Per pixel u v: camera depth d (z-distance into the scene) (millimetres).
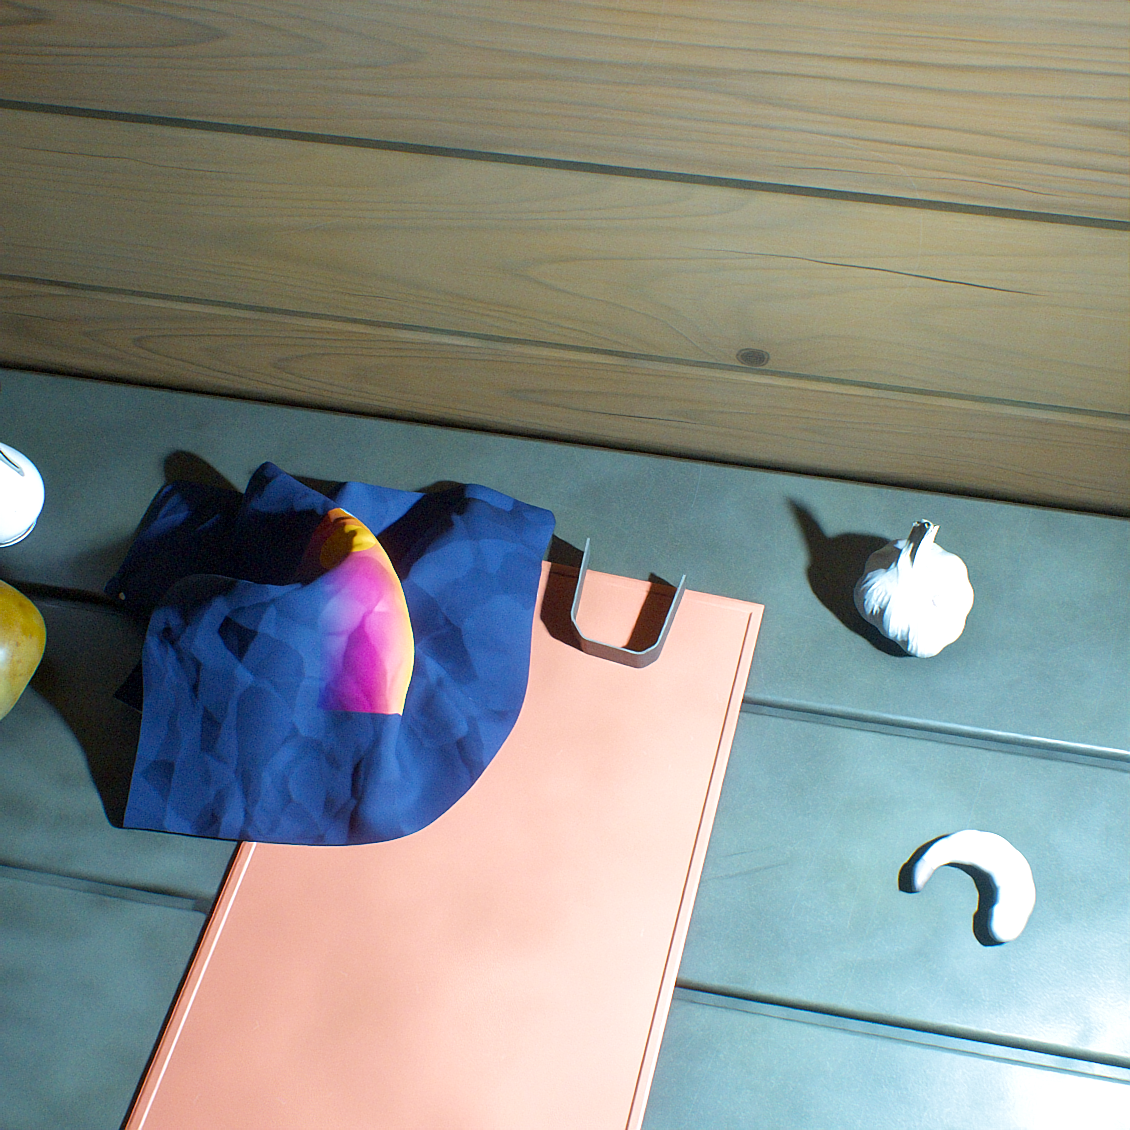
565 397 993
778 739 776
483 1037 698
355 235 909
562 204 857
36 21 823
